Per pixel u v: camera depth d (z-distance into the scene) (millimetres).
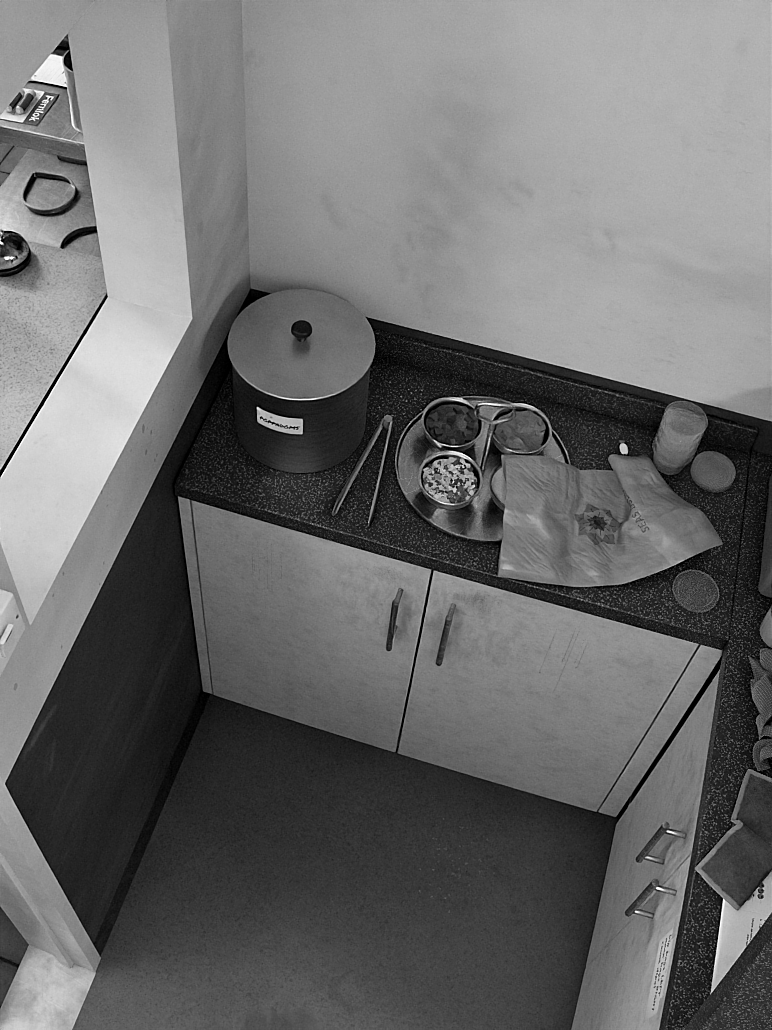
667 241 1760
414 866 2461
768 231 1678
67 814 1883
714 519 1927
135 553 1896
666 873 1768
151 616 2079
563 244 1839
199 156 1708
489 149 1753
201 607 2316
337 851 2486
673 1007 1432
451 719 2314
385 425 2054
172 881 2446
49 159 2651
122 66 1535
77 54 1545
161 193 1689
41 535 1617
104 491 1680
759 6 1427
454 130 1750
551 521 1887
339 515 1945
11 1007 2265
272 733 2666
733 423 1981
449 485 1932
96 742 1943
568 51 1581
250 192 1990
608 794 2351
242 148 1900
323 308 1957
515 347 2046
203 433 2057
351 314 1951
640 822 2131
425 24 1630
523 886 2425
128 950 2350
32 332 1860
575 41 1565
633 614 1818
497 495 1919
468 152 1771
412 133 1782
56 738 1738
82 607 1710
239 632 2339
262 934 2371
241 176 1935
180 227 1728
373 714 2414
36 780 1695
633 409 2036
